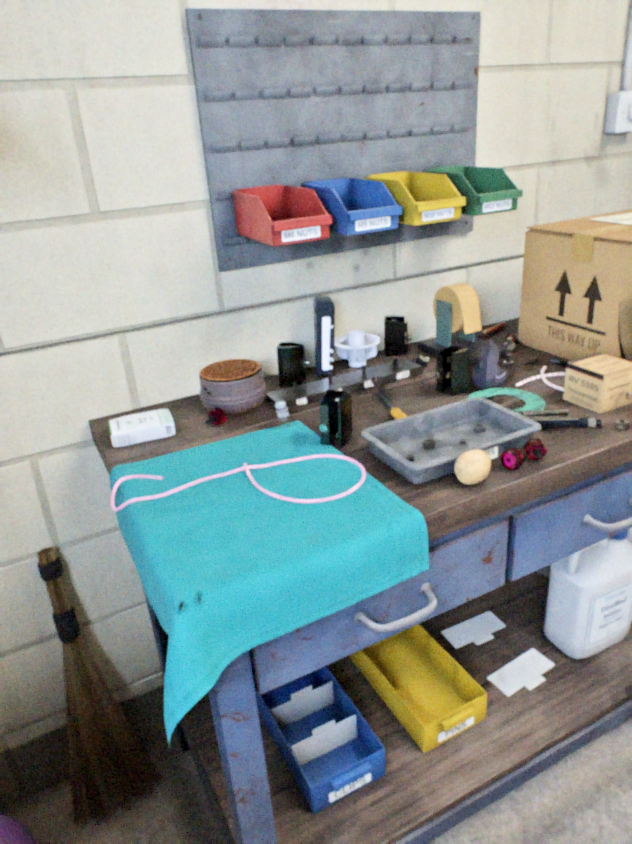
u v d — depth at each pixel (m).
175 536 0.814
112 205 1.079
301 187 1.200
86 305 1.115
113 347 1.162
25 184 1.009
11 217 1.016
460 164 1.353
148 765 1.391
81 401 1.169
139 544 0.829
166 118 1.071
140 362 1.195
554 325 1.312
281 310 1.293
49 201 1.033
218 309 1.233
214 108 1.087
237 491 0.907
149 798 1.400
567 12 1.362
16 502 1.178
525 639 1.539
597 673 1.432
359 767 1.187
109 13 0.982
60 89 0.989
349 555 0.775
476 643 1.534
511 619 1.603
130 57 1.015
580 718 1.329
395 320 1.377
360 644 0.893
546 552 1.023
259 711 1.384
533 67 1.373
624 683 1.403
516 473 0.905
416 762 1.263
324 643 0.858
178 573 0.740
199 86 1.064
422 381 1.246
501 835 1.280
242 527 0.824
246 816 0.910
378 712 1.376
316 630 0.843
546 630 1.530
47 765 1.413
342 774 1.177
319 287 1.315
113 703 1.337
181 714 0.666
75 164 1.032
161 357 1.211
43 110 0.986
